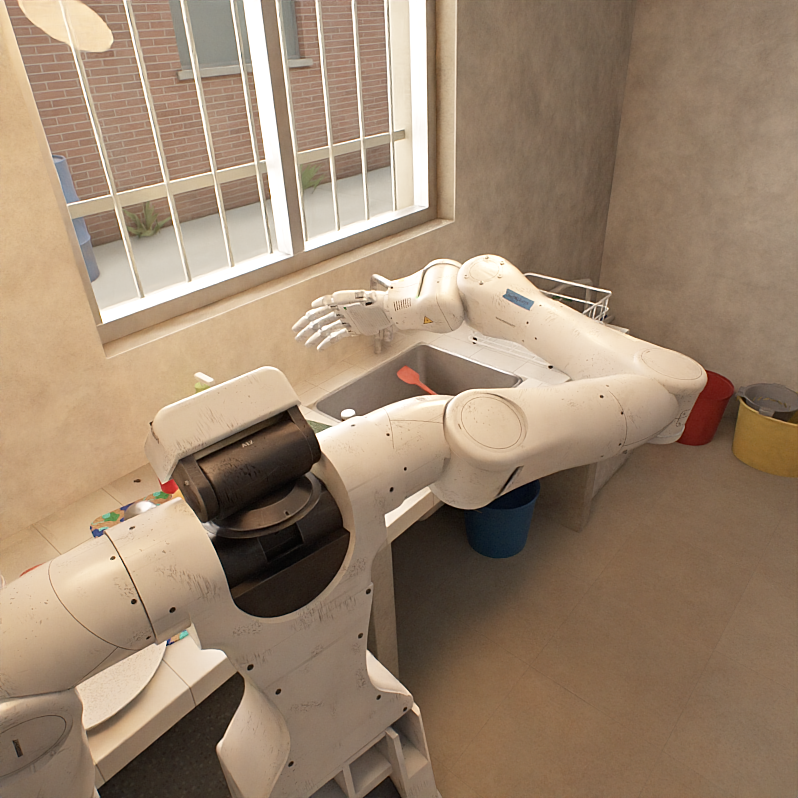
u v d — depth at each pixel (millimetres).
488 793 1593
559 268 2747
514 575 2200
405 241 1907
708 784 1591
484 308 908
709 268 2750
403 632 2015
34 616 441
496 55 1951
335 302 975
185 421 513
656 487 2569
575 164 2556
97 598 457
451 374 1910
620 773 1622
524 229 2416
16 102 1043
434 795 751
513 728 1734
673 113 2589
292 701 592
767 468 2610
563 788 1596
